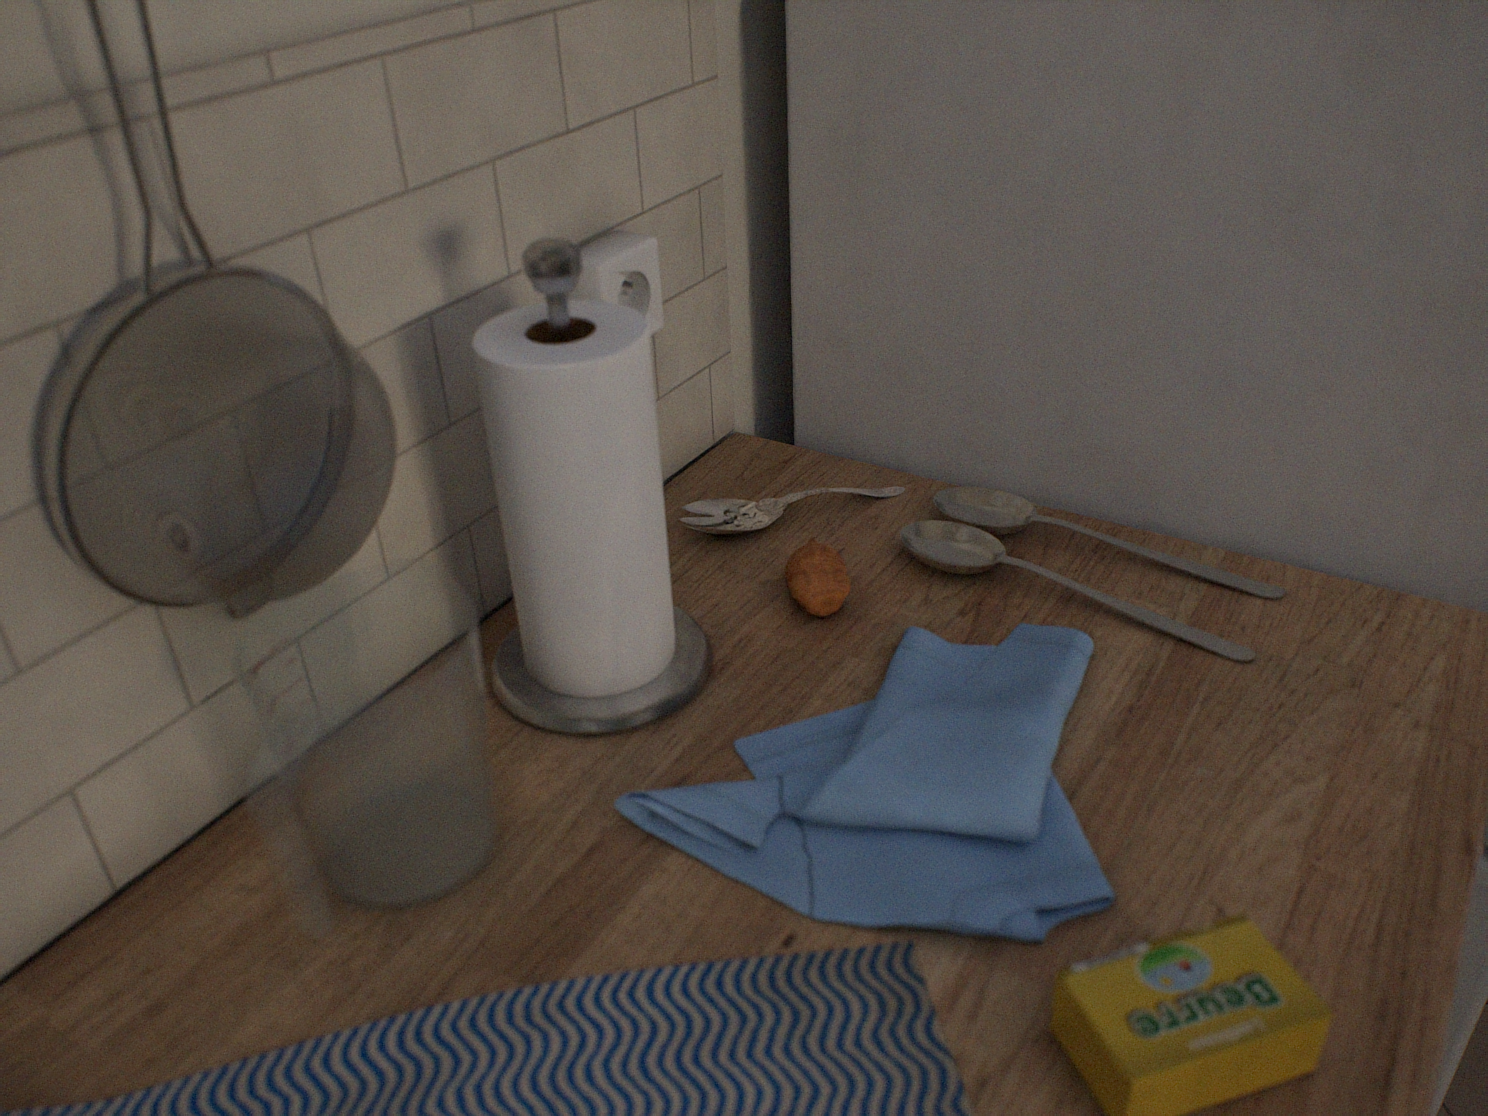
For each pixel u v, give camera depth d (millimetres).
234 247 642
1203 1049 525
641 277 889
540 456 700
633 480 724
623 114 879
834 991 608
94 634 632
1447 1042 1069
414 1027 601
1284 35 773
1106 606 870
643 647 785
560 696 793
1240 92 801
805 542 960
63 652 620
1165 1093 528
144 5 528
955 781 682
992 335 978
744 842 690
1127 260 893
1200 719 766
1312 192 807
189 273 591
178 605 653
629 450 713
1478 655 806
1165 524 976
